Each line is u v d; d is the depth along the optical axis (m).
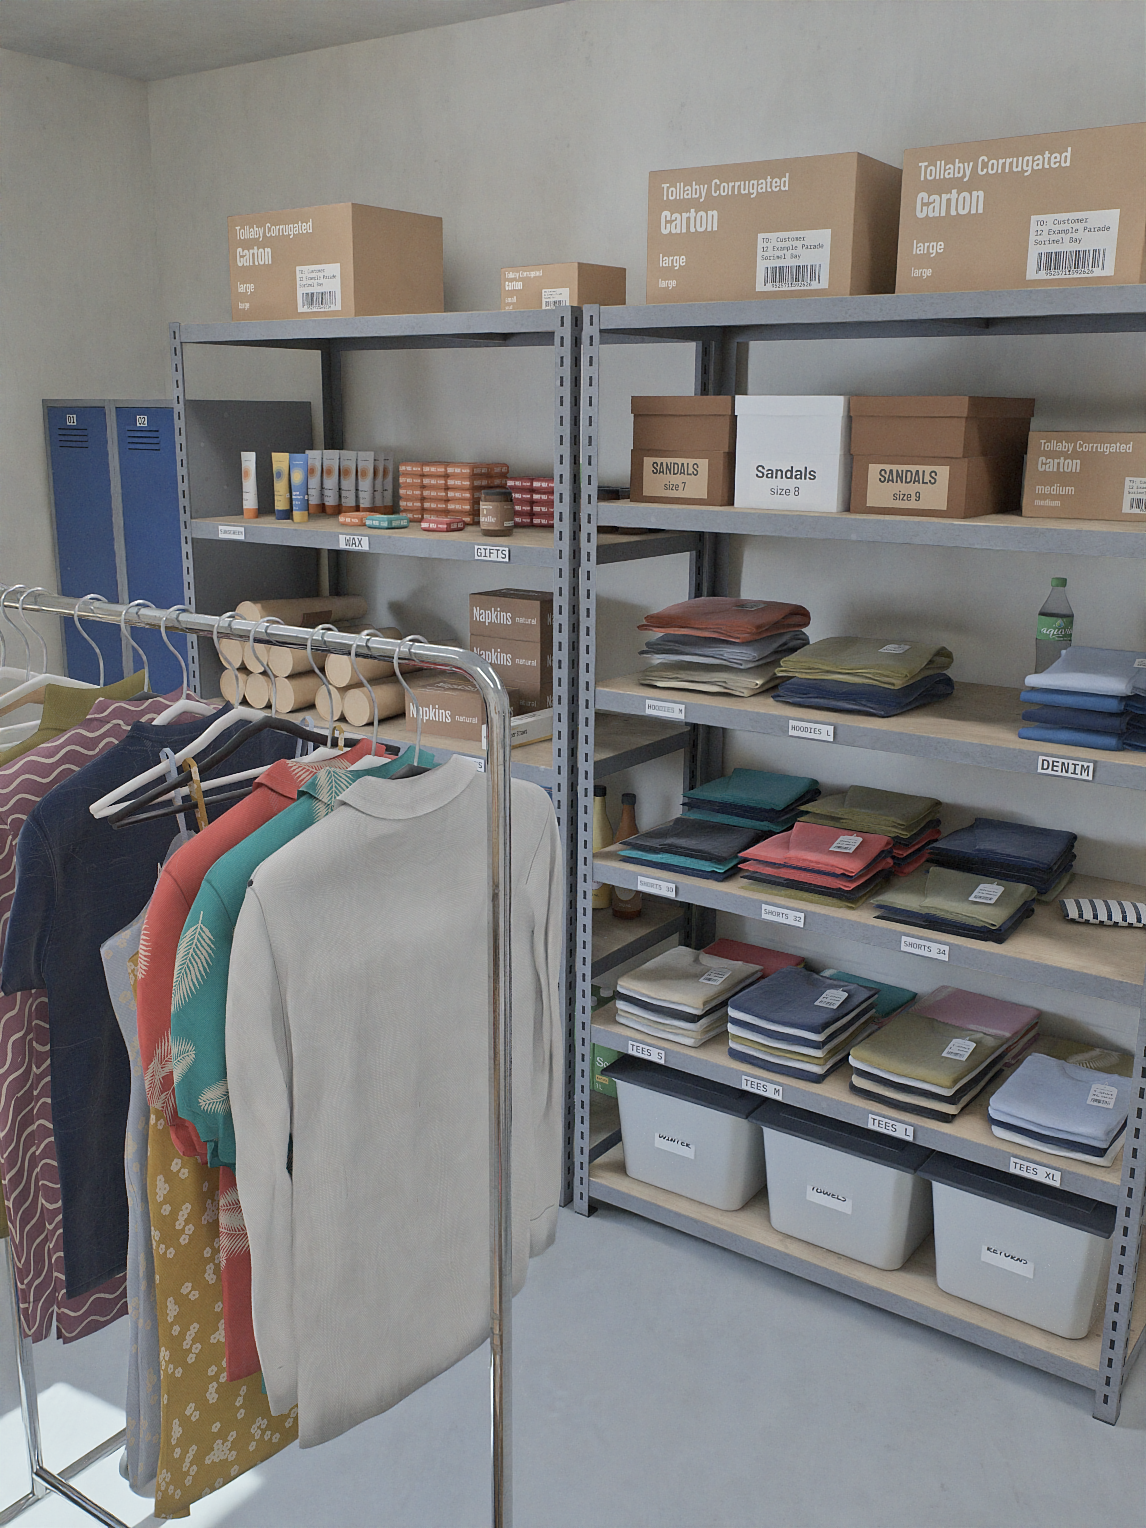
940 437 2.473
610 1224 3.184
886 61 2.881
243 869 1.353
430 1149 1.589
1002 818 3.052
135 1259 1.606
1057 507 2.516
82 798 1.538
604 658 3.576
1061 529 2.306
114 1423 2.546
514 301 3.019
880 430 2.538
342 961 1.409
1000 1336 2.660
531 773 3.052
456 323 2.933
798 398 2.611
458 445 3.713
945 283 2.482
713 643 2.916
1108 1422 2.564
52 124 3.894
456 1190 1.622
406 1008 1.492
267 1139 1.374
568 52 3.299
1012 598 2.946
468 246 3.571
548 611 3.396
